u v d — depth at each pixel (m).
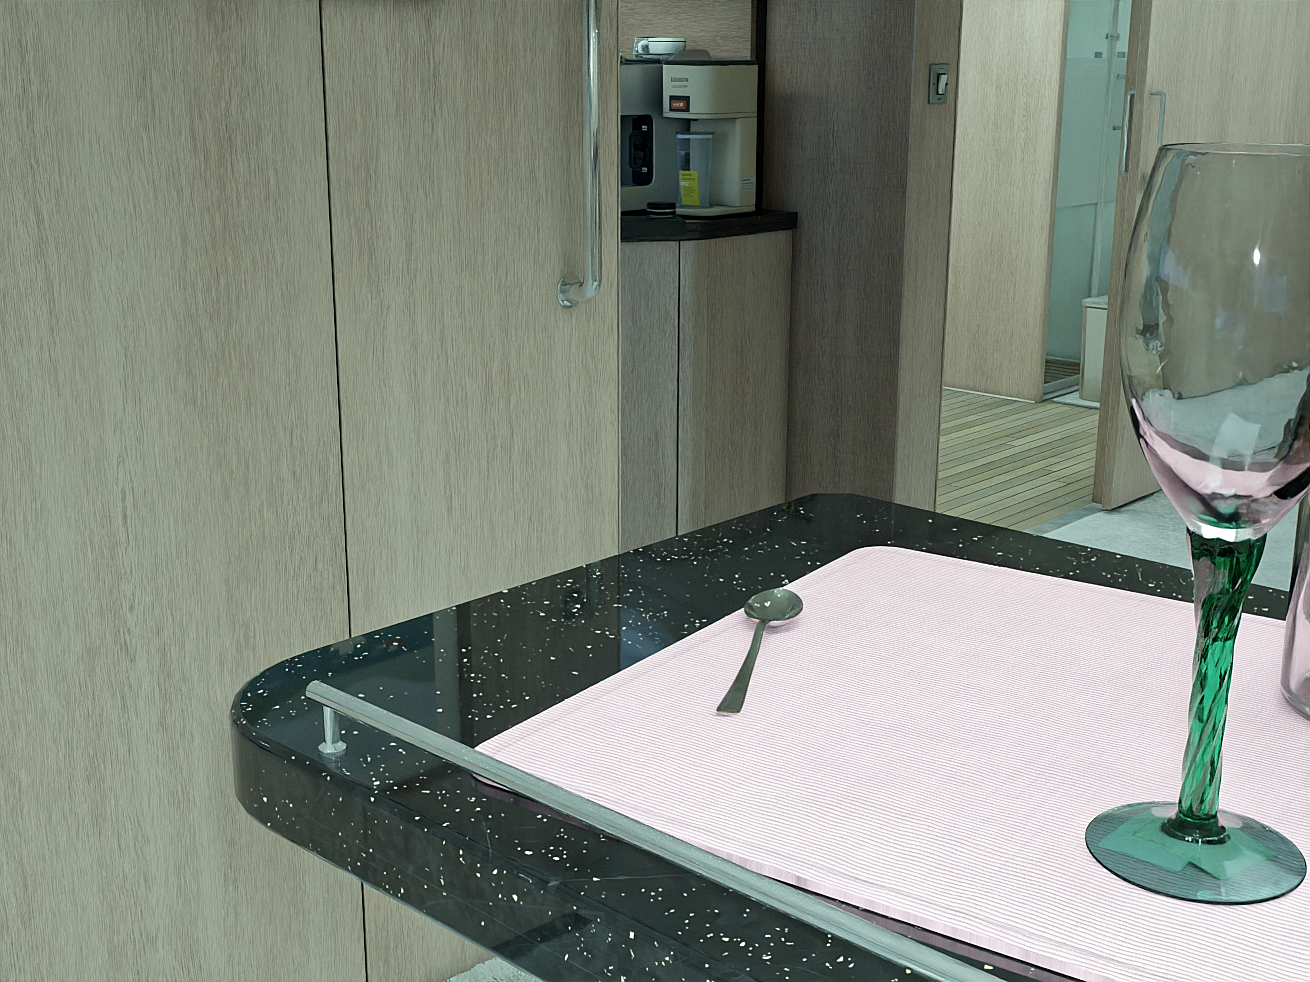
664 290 3.606
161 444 1.751
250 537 1.859
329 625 1.968
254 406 1.830
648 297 3.604
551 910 0.515
